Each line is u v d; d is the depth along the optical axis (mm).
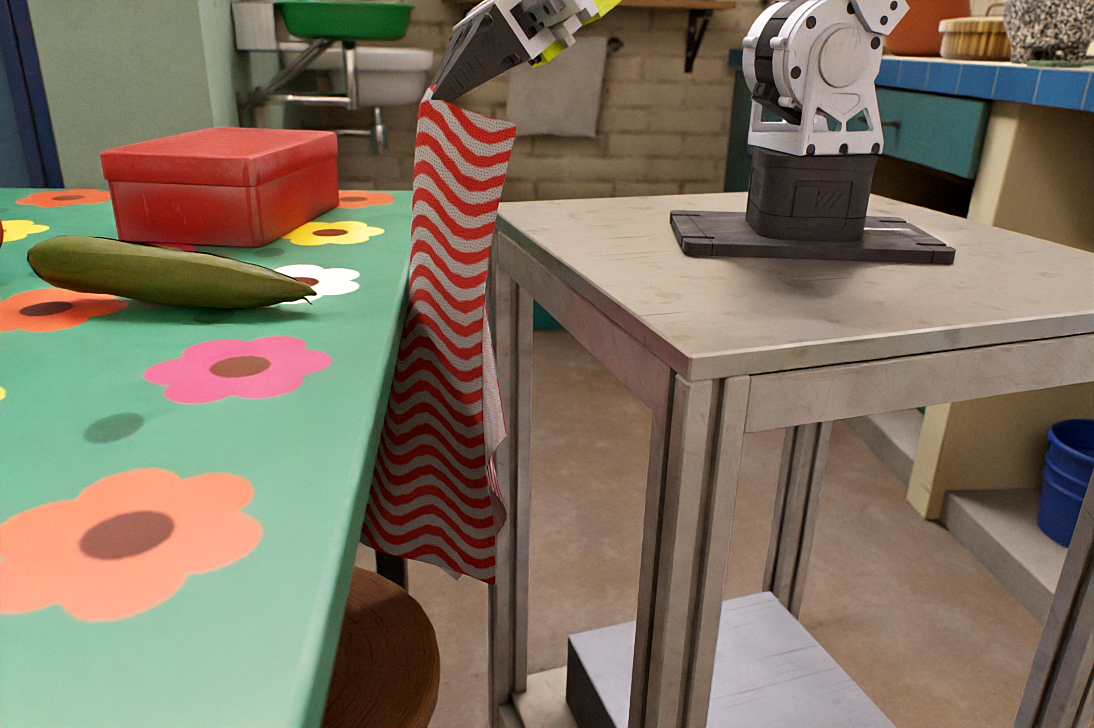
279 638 230
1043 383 536
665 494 479
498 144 502
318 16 1672
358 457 330
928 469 1652
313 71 2634
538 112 2716
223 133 752
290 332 461
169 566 259
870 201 864
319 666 228
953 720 1177
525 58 495
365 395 384
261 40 1736
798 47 588
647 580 517
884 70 1747
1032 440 1622
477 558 568
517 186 2901
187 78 1549
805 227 642
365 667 617
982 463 1631
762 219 650
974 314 510
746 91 2625
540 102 2706
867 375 481
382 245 652
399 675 610
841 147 622
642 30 2750
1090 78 1172
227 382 394
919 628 1360
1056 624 695
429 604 1388
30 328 457
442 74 516
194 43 1527
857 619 1378
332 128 2440
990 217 1444
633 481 1788
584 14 482
